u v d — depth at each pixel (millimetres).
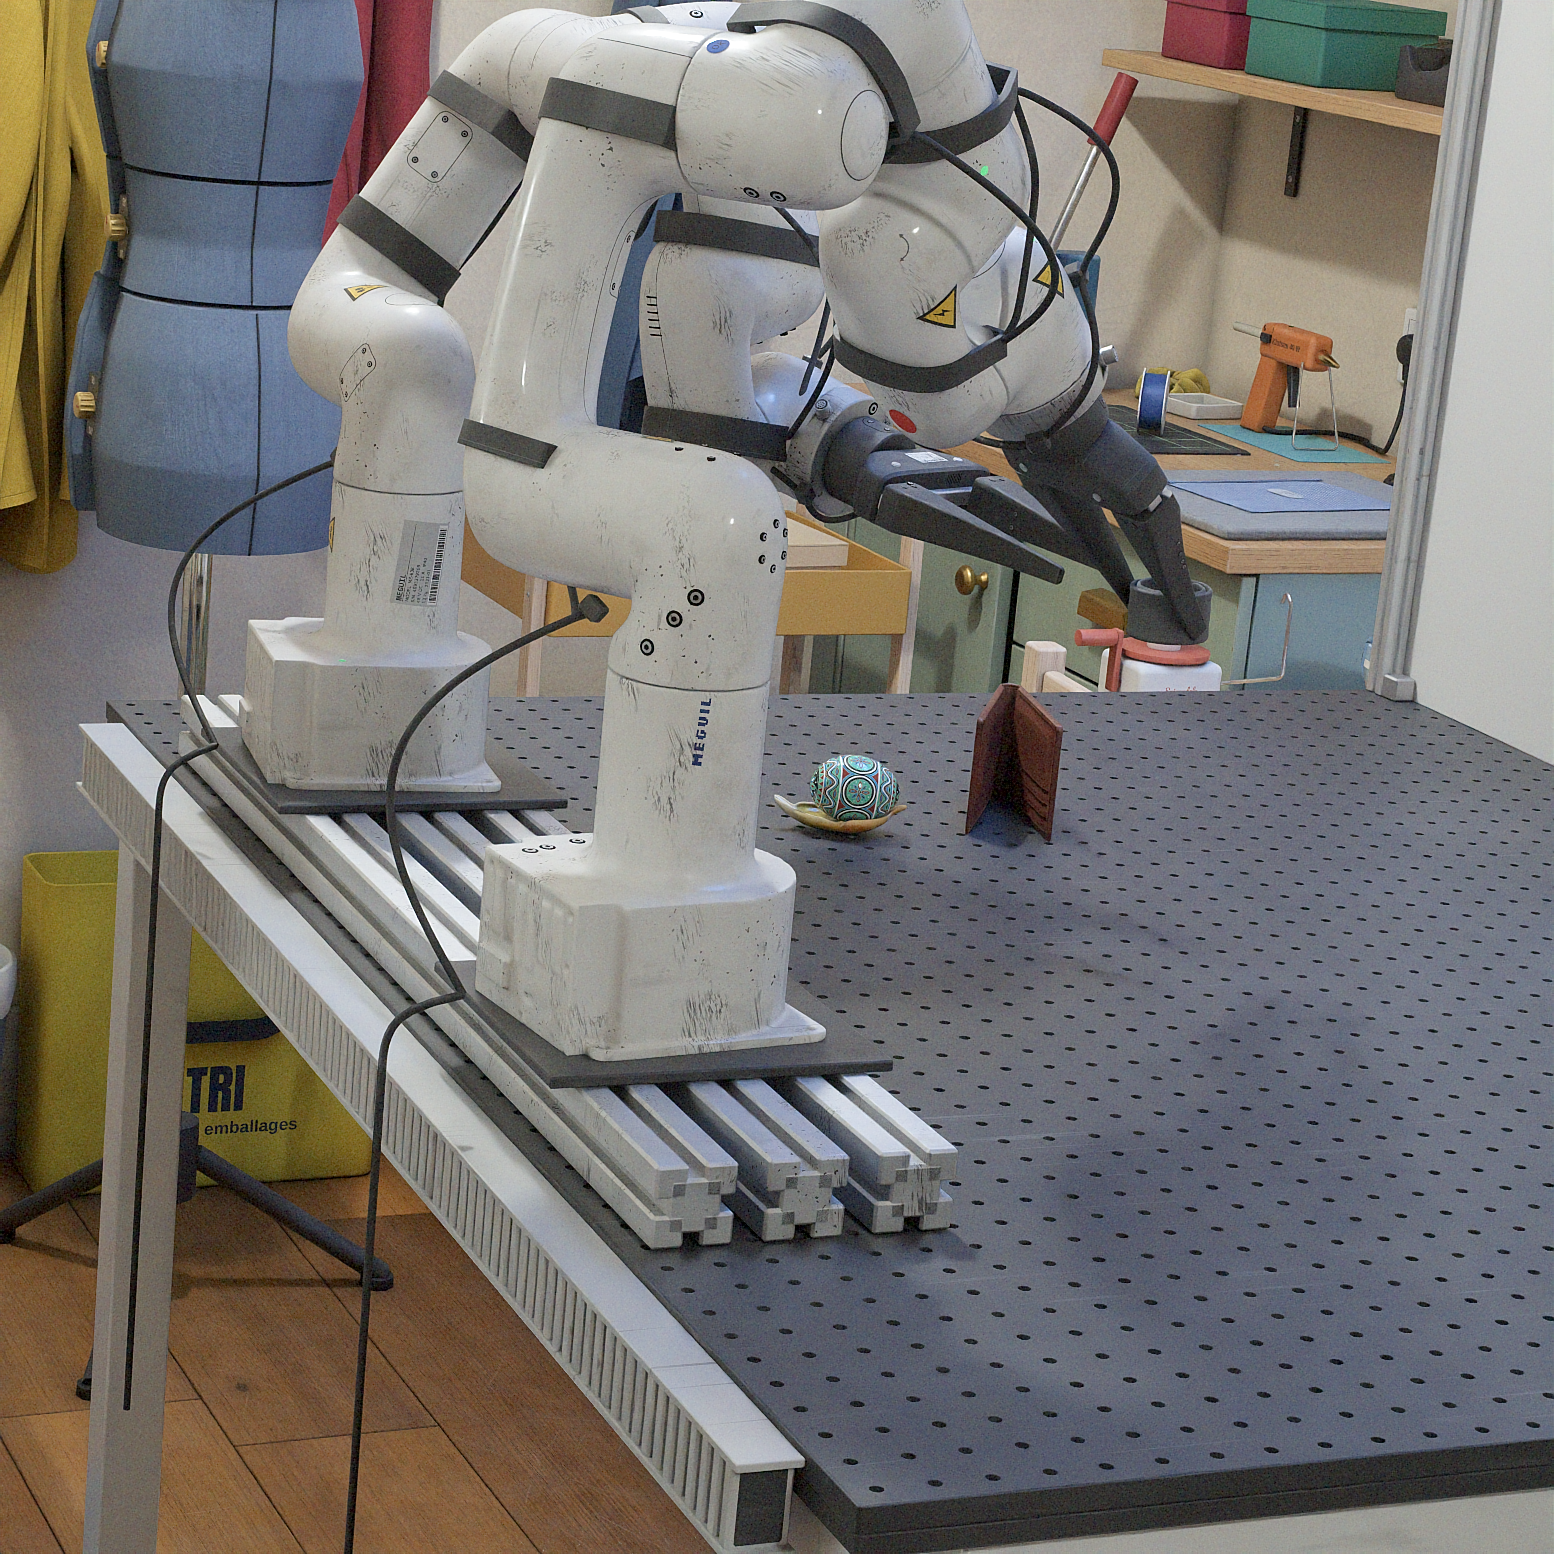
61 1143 4154
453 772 2277
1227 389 4626
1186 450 4156
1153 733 2778
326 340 2266
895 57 1836
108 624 4188
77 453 3688
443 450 2239
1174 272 4618
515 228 1866
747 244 2286
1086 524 2178
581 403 1885
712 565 1802
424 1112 1870
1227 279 4621
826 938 2205
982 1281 1713
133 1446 2690
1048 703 2842
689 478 1809
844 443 2319
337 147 3569
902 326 1945
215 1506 3481
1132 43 4513
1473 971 2260
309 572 4267
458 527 2267
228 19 3452
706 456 1820
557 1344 1702
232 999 4189
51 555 4066
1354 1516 1586
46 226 3889
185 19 3457
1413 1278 1766
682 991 1830
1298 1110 1984
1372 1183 1886
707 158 1826
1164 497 2098
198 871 2263
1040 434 2055
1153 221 4588
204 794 2385
